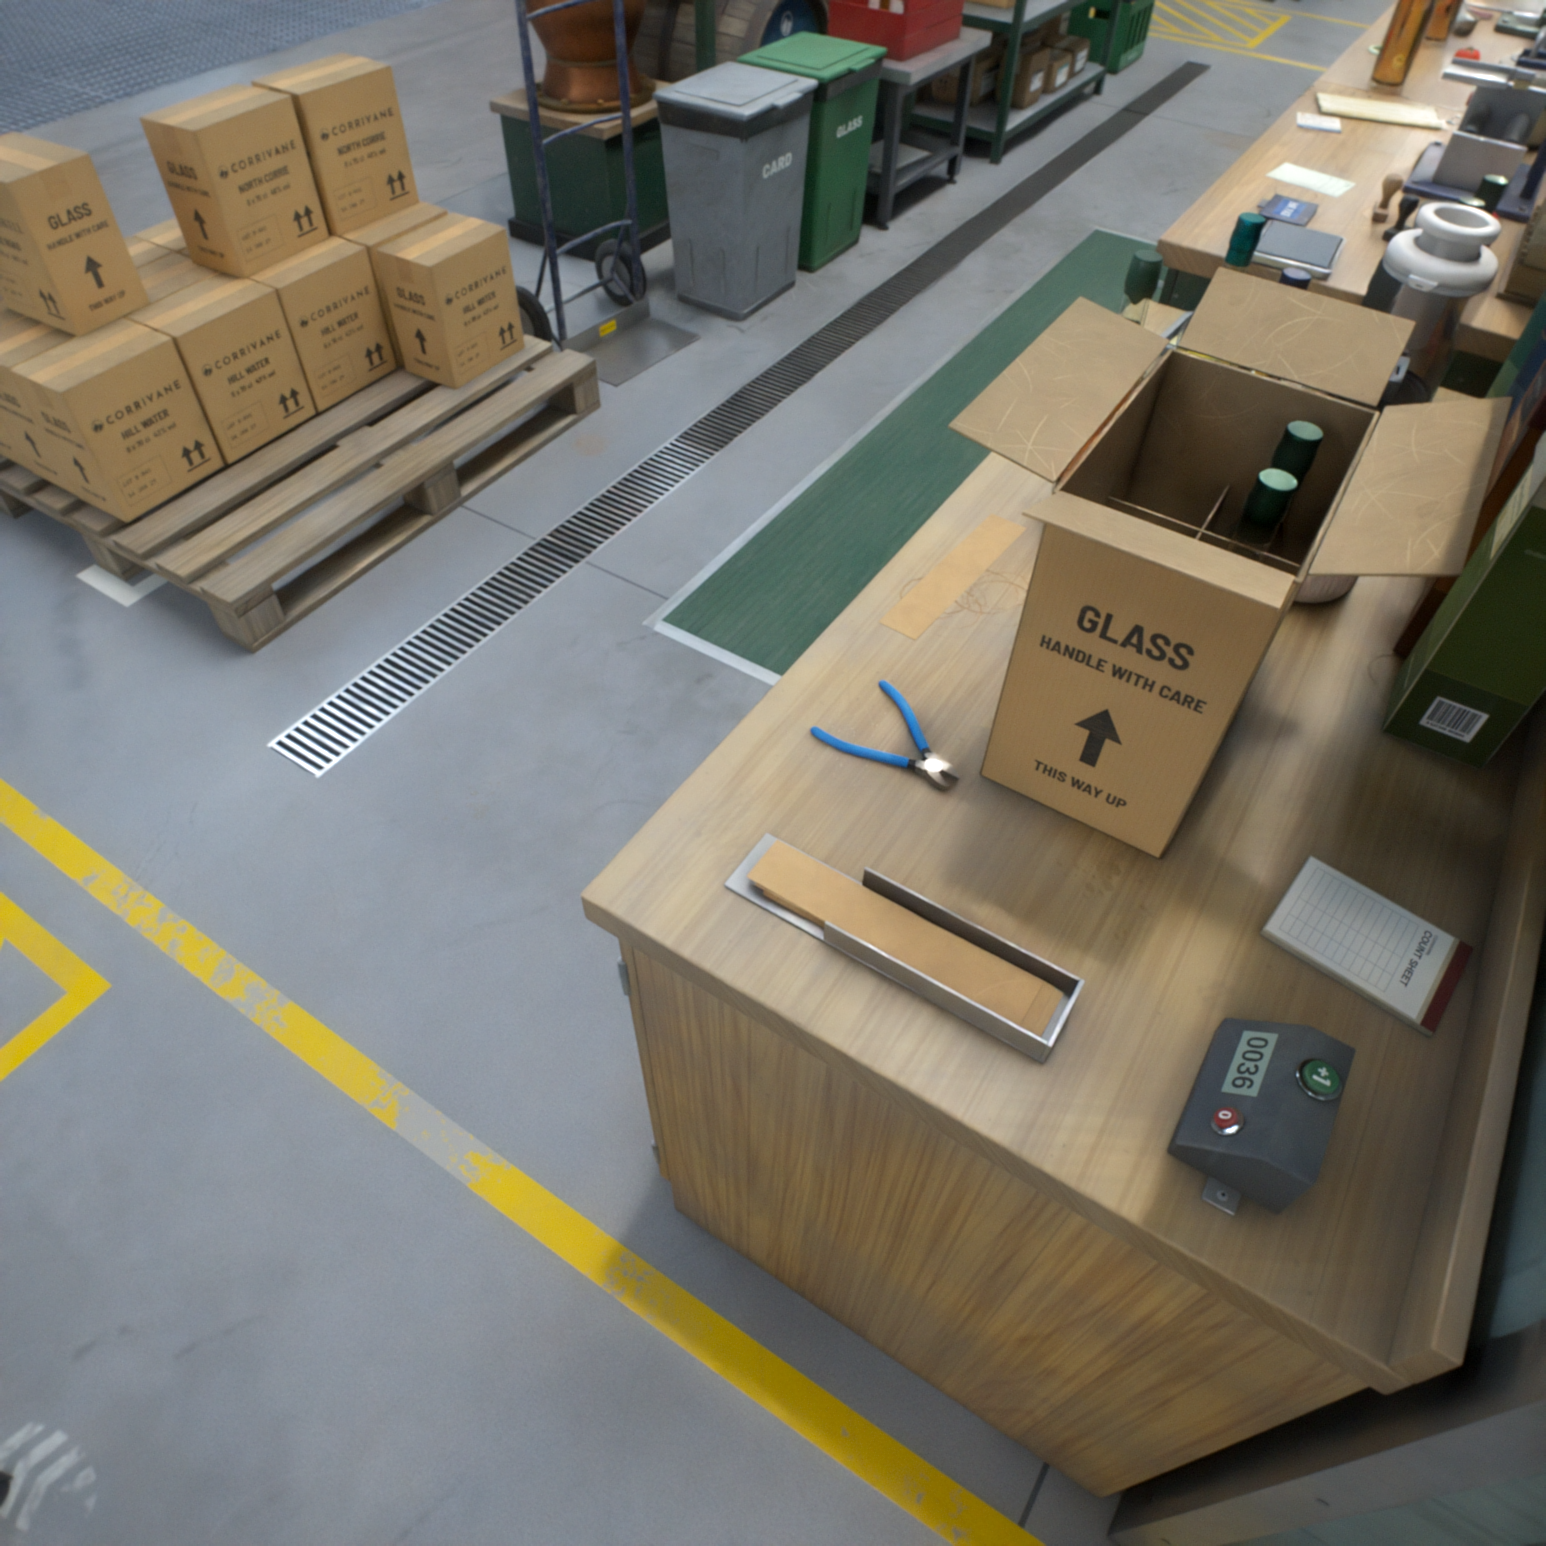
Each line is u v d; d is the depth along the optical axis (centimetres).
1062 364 84.1
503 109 327.5
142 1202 146.1
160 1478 124.3
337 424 253.6
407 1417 129.7
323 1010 166.6
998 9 391.9
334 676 216.5
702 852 92.6
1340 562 68.1
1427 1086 79.2
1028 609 83.2
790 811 95.8
